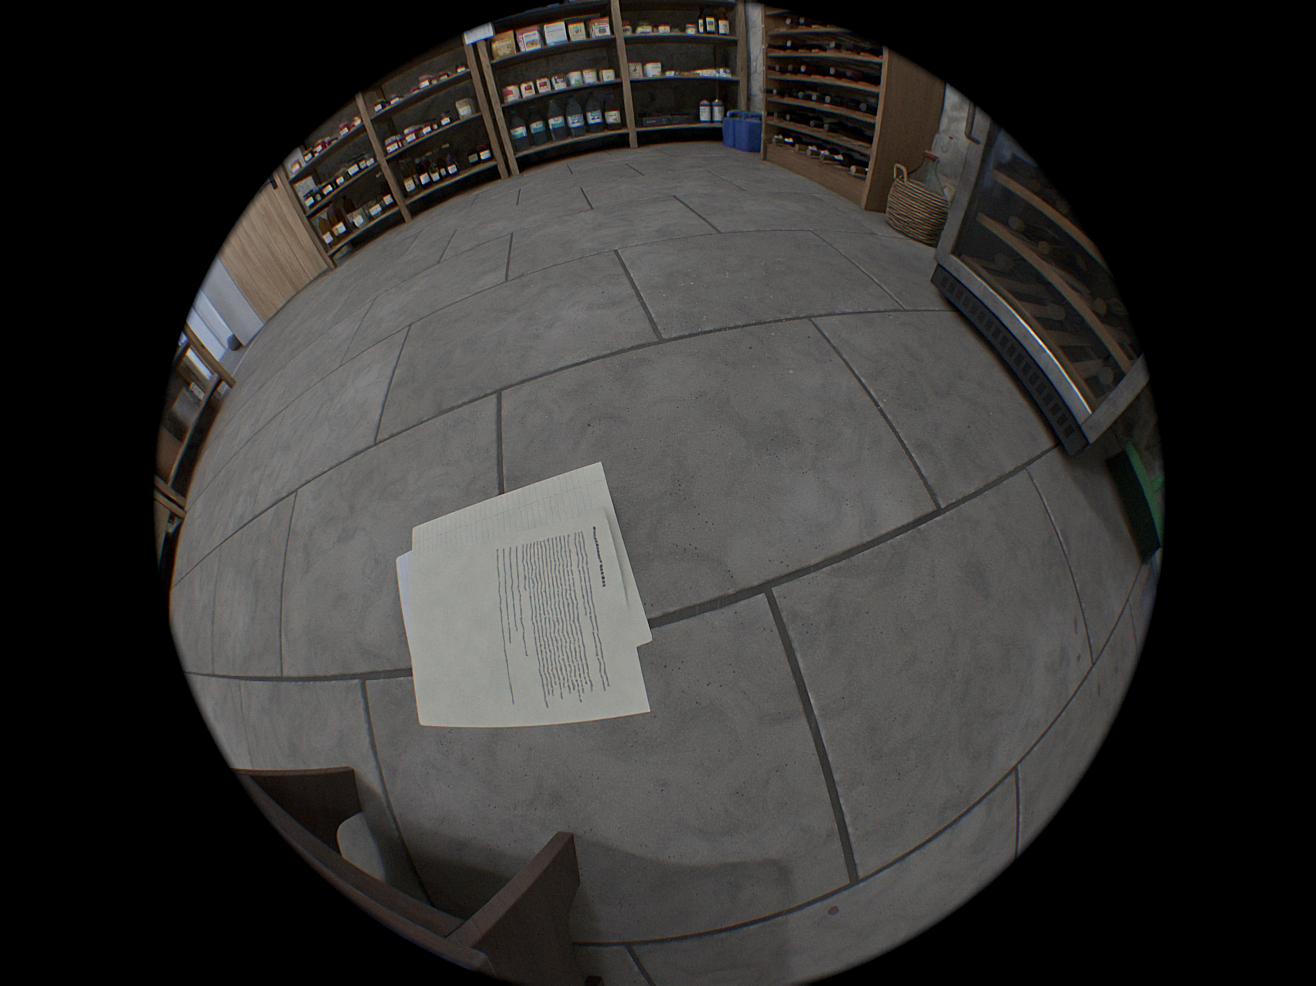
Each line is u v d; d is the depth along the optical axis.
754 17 0.532
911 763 0.242
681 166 1.096
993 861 0.124
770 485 0.397
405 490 0.438
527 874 0.155
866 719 0.275
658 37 0.746
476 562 0.380
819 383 0.461
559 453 0.439
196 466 0.706
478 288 0.679
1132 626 0.193
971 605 0.307
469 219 1.033
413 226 1.250
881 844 0.201
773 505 0.386
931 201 0.580
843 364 0.476
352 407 0.549
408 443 0.477
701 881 0.212
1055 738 0.187
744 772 0.269
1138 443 0.288
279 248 1.008
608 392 0.477
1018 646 0.269
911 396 0.444
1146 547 0.212
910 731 0.259
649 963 0.146
